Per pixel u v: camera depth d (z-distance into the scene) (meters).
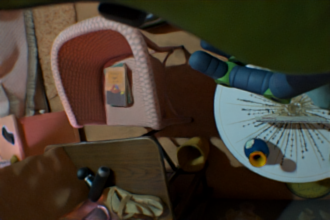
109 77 0.969
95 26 0.675
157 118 0.731
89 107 1.014
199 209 1.065
